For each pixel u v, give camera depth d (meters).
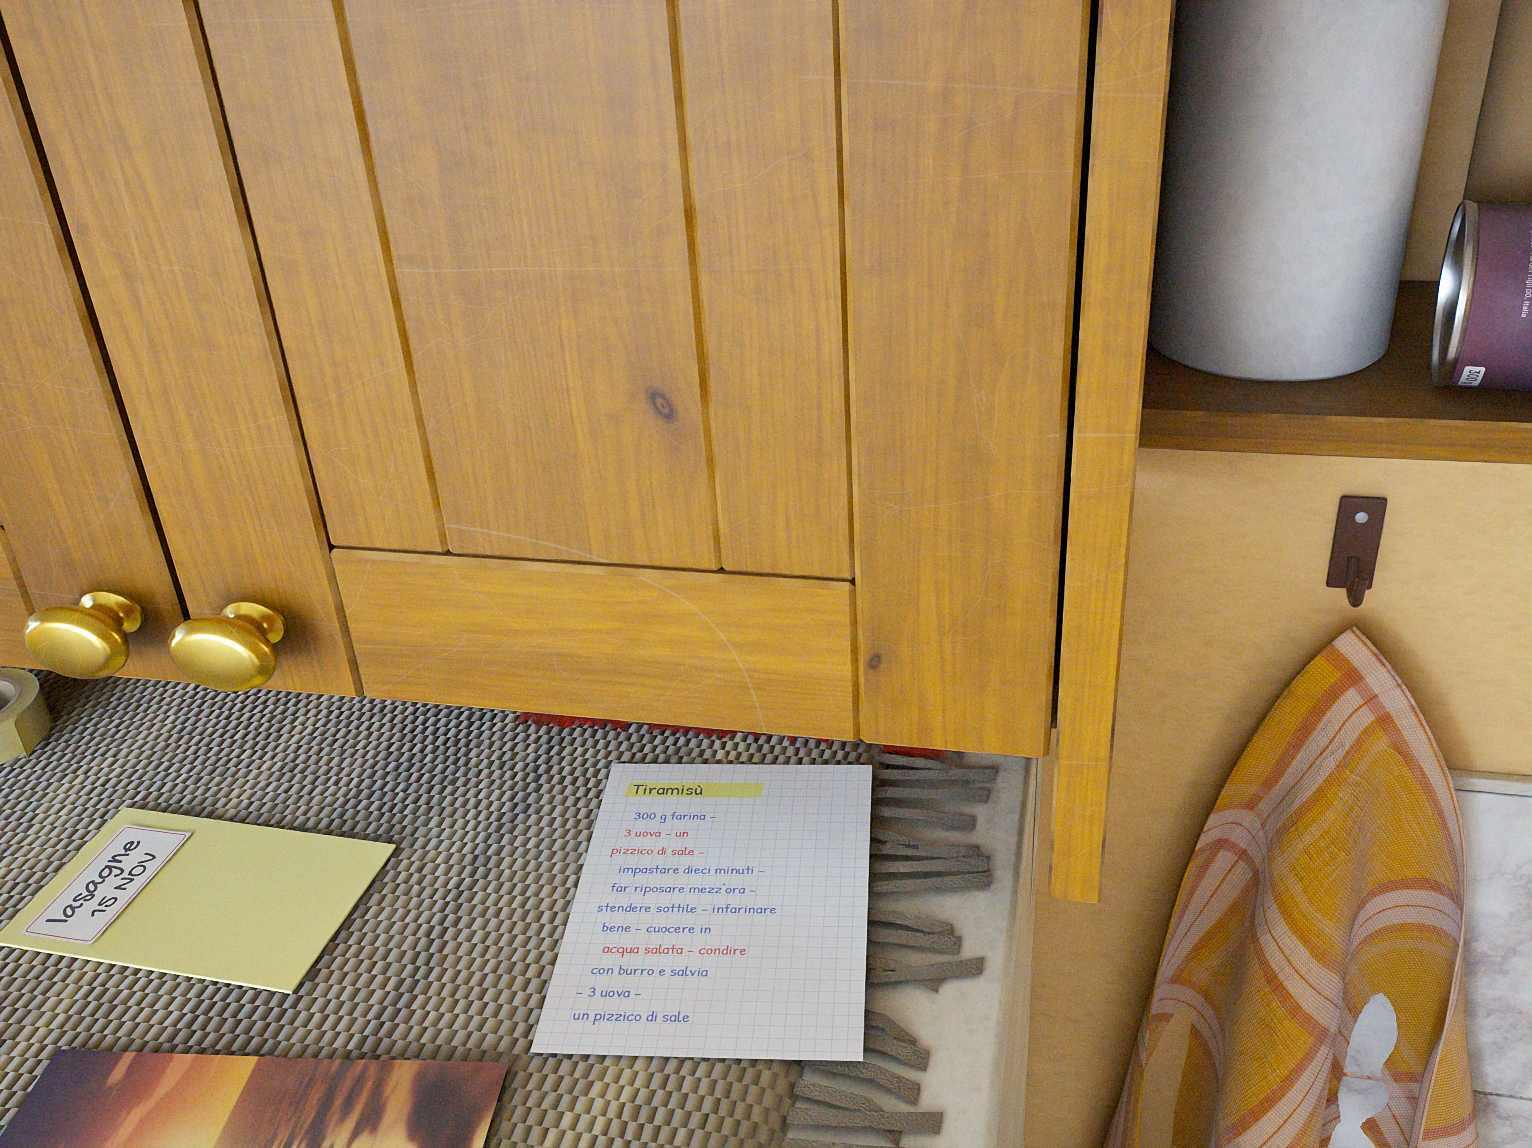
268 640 0.487
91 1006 0.484
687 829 0.543
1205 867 0.902
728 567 0.455
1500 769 0.839
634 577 0.463
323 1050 0.462
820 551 0.445
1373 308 0.602
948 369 0.402
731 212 0.395
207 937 0.507
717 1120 0.429
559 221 0.408
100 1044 0.469
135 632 0.523
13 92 0.424
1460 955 0.816
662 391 0.428
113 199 0.433
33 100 0.422
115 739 0.617
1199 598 0.825
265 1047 0.464
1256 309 0.599
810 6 0.363
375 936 0.505
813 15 0.364
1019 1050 0.712
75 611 0.494
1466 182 0.652
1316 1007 0.852
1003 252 0.382
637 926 0.500
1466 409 0.579
